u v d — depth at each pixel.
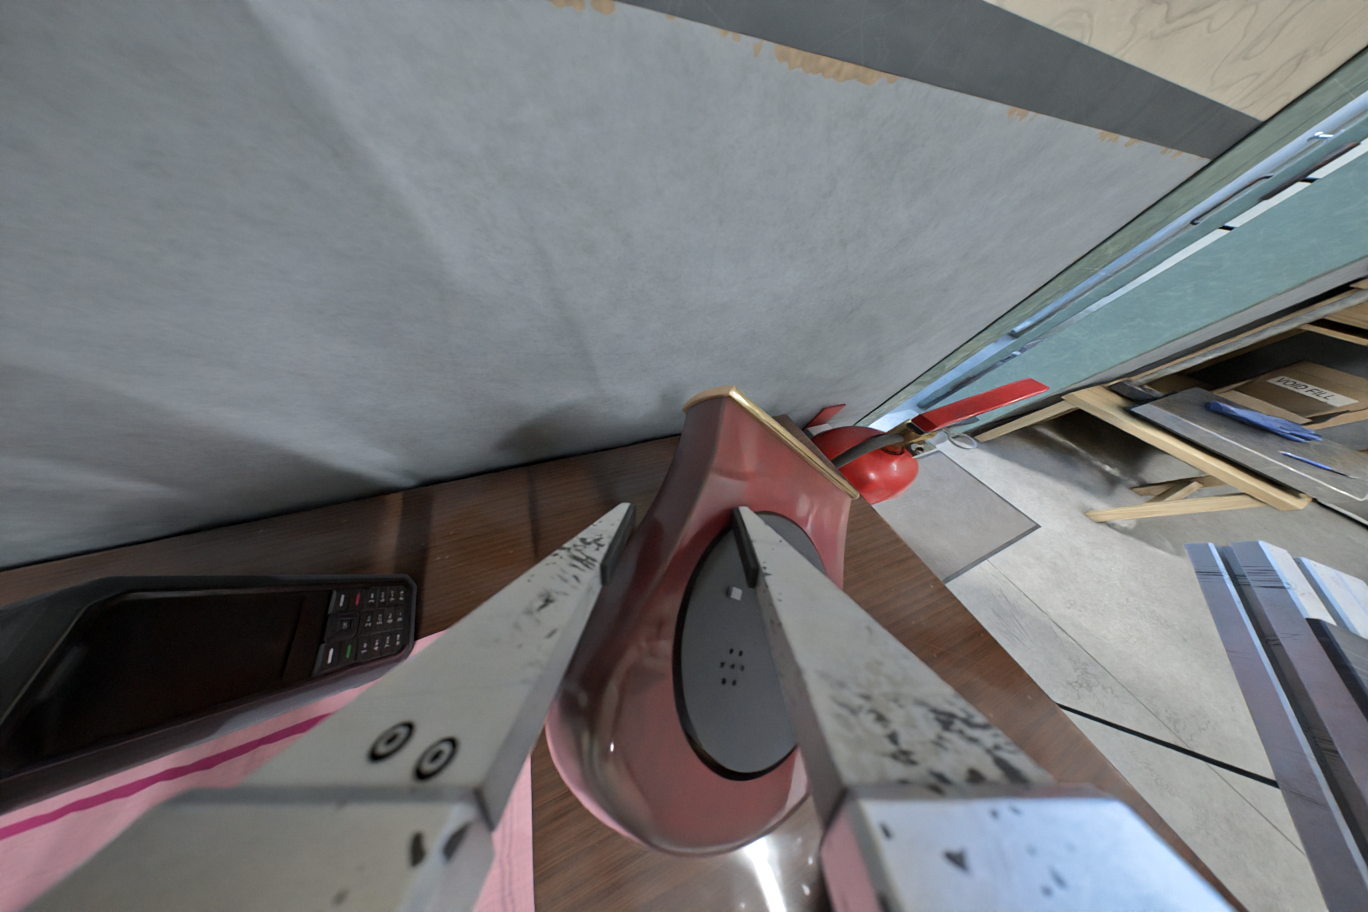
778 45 0.079
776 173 0.107
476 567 0.183
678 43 0.073
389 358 0.126
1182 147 0.157
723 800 0.062
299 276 0.092
